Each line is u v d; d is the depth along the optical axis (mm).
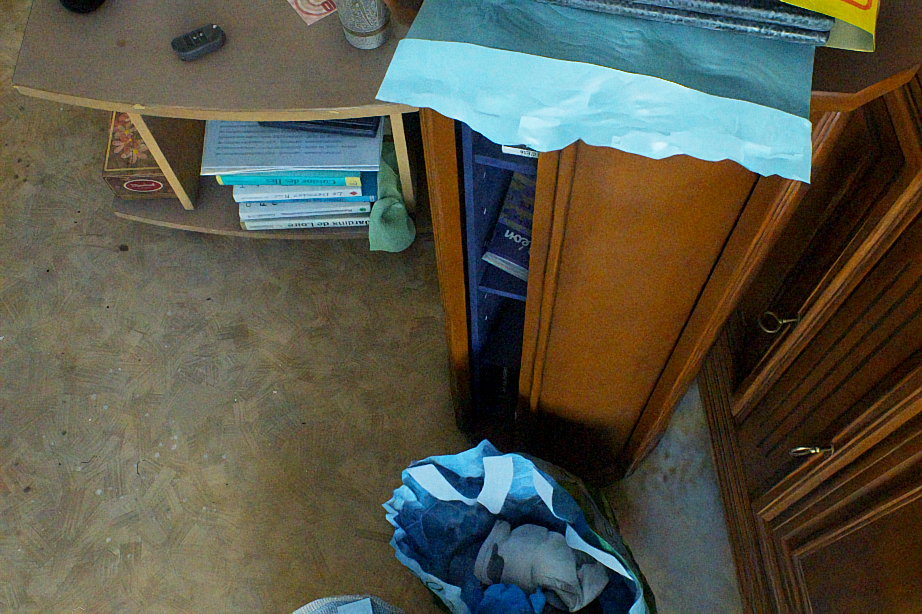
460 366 1105
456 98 498
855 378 891
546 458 1251
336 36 1227
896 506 839
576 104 481
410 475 1056
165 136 1372
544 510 1258
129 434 1425
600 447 1196
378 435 1410
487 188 842
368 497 1366
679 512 1339
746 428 1252
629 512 1342
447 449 1395
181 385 1460
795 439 1067
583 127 486
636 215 641
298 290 1532
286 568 1323
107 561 1337
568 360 910
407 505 1125
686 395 1422
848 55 488
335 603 1057
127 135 1481
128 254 1576
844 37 470
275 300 1525
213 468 1395
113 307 1530
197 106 1181
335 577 1314
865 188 846
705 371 1379
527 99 485
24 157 1679
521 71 478
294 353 1479
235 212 1501
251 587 1312
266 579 1317
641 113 475
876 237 816
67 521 1366
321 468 1389
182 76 1204
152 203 1515
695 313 816
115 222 1607
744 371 1239
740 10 453
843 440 909
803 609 1103
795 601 1115
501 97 489
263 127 1414
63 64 1221
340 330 1495
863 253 843
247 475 1388
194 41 1208
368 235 1483
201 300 1530
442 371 1455
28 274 1565
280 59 1212
